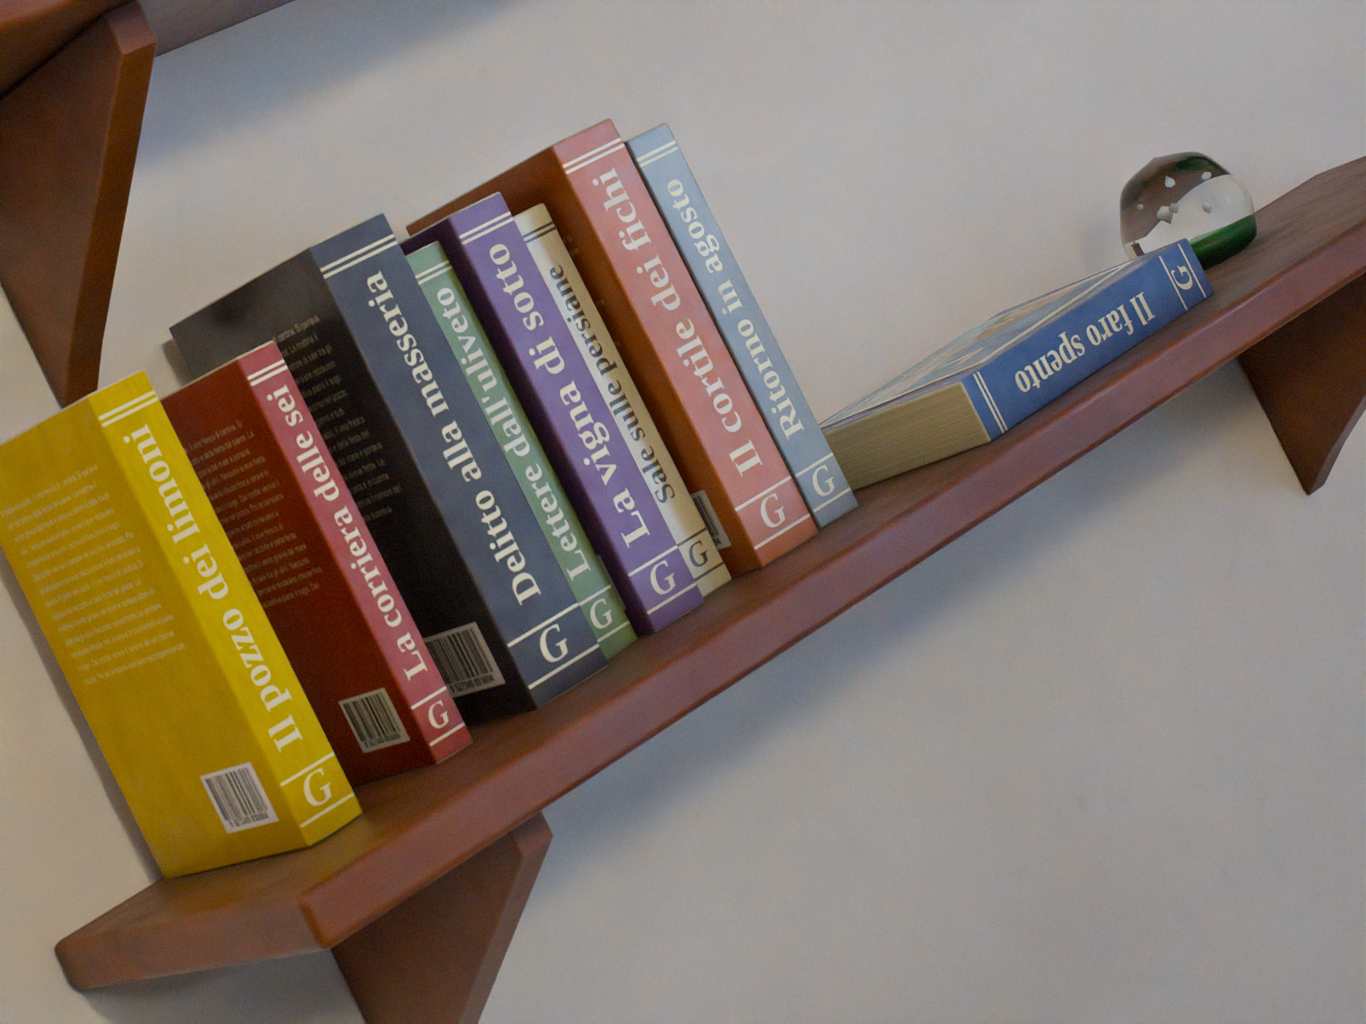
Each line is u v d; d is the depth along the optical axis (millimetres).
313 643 1215
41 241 1248
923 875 1456
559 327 1255
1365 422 1708
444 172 1429
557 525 1237
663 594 1244
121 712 1206
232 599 1144
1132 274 1396
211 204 1358
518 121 1460
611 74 1498
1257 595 1625
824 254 1536
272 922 1061
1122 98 1681
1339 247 1411
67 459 1165
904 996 1429
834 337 1524
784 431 1301
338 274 1198
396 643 1183
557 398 1244
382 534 1231
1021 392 1324
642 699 1137
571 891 1352
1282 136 1741
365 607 1181
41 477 1186
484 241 1248
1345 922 1590
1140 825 1536
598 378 1274
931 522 1235
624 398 1278
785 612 1183
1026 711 1518
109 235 1224
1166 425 1626
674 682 1147
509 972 1324
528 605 1200
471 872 1168
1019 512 1554
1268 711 1605
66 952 1206
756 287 1507
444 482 1196
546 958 1335
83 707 1230
